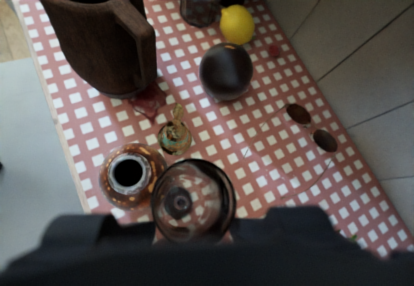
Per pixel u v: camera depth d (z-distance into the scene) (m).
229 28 0.382
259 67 0.429
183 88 0.384
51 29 0.370
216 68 0.319
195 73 0.398
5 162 0.416
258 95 0.409
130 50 0.262
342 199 0.378
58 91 0.341
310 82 0.443
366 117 0.375
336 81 0.400
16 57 1.215
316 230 0.076
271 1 0.466
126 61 0.270
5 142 0.426
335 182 0.385
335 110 0.426
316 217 0.078
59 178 0.426
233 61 0.312
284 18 0.452
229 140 0.371
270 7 0.475
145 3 0.423
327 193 0.376
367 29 0.323
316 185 0.376
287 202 0.357
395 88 0.319
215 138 0.367
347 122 0.412
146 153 0.261
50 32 0.368
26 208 0.401
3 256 0.374
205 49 0.418
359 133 0.398
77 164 0.315
